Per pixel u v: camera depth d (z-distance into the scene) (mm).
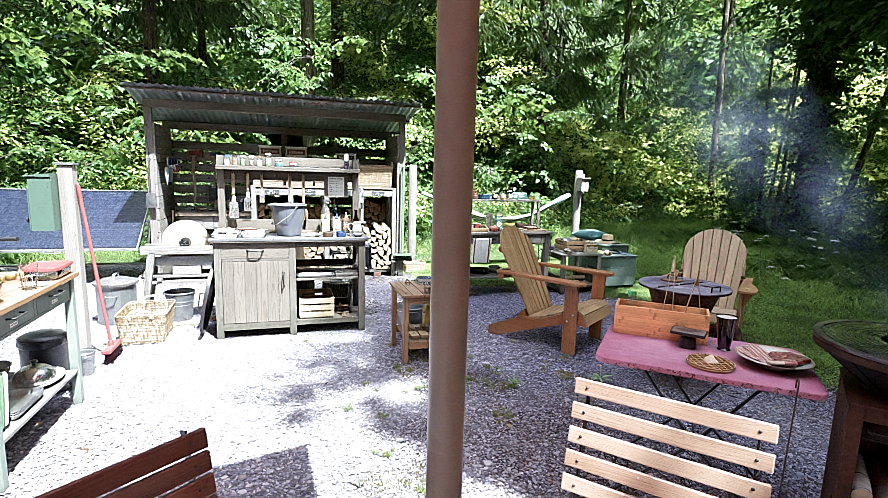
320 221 4801
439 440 402
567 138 17626
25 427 2791
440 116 366
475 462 2561
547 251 6122
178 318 4705
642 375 3779
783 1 10796
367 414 3030
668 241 11001
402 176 6807
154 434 2737
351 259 4952
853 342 1758
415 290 3900
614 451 1328
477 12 358
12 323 2326
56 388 2752
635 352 2124
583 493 1357
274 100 6212
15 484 2273
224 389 3306
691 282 3666
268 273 4292
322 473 2446
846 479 1752
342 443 2697
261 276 4279
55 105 9625
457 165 367
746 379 1869
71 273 2942
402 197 6848
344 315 4578
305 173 4688
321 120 7090
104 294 4488
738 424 1192
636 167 18685
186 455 1037
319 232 4717
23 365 3085
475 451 2668
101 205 6442
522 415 3089
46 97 9547
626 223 13710
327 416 3016
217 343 4184
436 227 379
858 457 1979
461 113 361
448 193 370
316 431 2824
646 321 2328
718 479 1201
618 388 1340
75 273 2951
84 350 3530
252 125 7131
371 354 4008
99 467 2421
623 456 1316
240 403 3146
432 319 393
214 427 2825
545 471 2511
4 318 2262
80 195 3531
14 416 2383
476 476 2436
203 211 6658
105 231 6146
